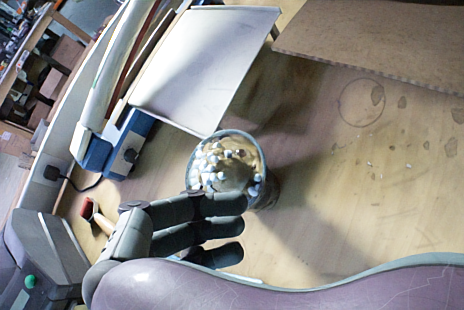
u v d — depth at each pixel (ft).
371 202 0.964
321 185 1.085
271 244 1.093
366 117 1.087
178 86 1.357
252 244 1.131
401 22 0.626
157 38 1.679
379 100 1.081
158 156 1.577
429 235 0.809
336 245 0.970
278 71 1.386
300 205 1.097
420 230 0.833
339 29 0.685
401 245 0.849
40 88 8.935
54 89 9.145
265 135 1.291
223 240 1.200
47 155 1.833
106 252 0.221
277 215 1.127
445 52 0.519
